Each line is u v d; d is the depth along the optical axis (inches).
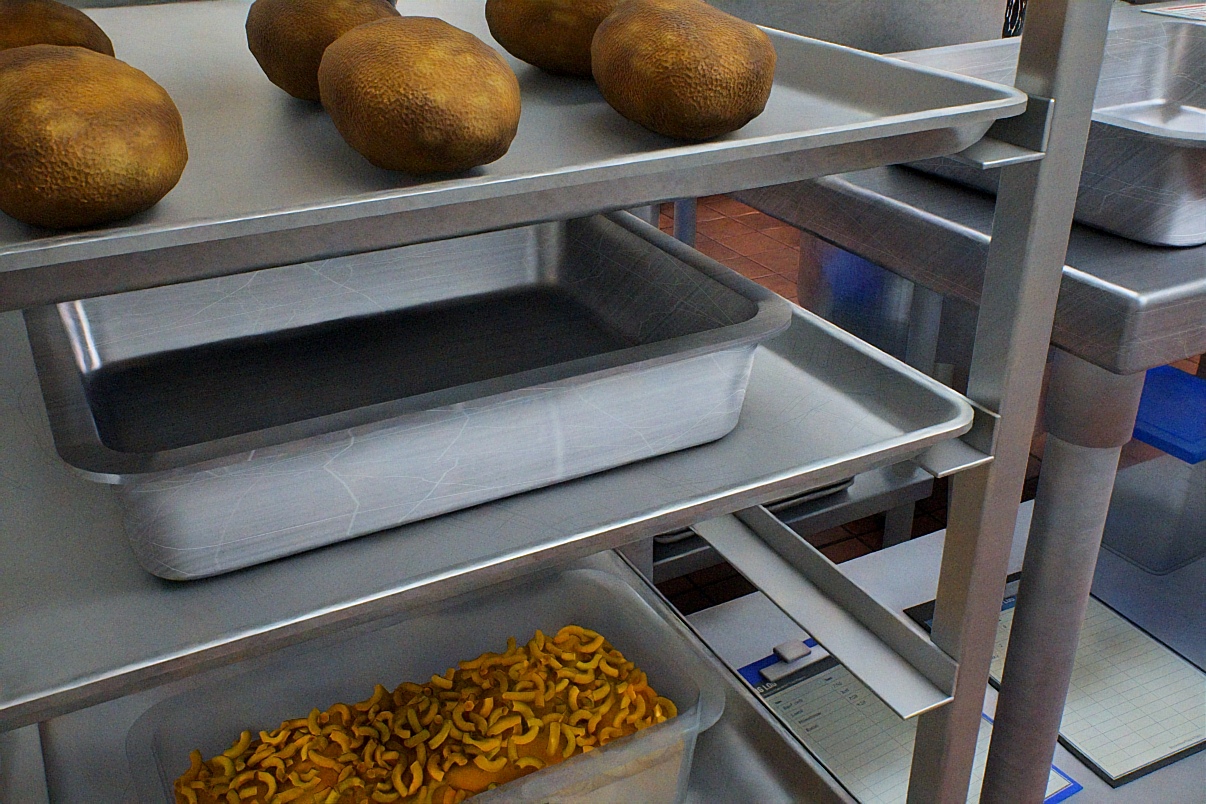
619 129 21.11
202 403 23.85
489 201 15.44
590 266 27.73
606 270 27.06
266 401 23.91
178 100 23.42
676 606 72.48
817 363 25.30
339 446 18.38
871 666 25.72
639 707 28.72
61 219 15.18
